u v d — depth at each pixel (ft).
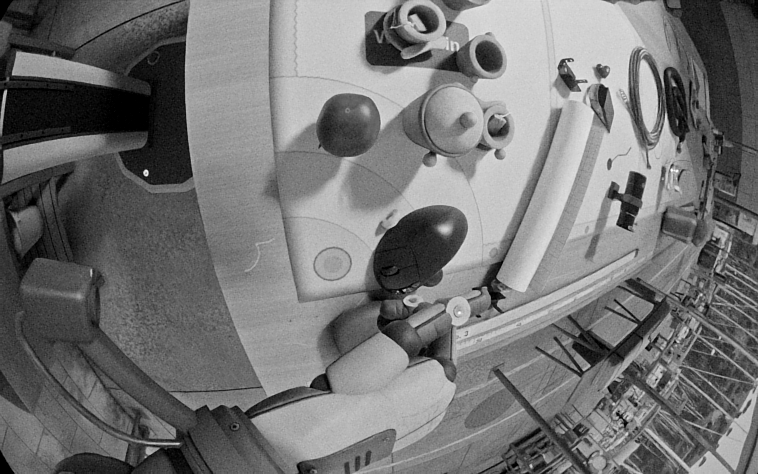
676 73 1.444
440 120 0.748
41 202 1.578
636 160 1.586
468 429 7.527
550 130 1.195
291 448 0.235
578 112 1.037
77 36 1.294
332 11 0.745
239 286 0.992
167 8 1.916
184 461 0.169
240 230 0.925
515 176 1.216
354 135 0.739
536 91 1.094
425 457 7.528
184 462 0.167
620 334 10.256
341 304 1.161
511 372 6.820
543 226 1.165
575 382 9.897
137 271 2.993
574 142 1.066
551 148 1.165
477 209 1.208
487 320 1.478
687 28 3.472
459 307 0.403
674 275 12.809
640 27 1.182
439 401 0.327
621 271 2.044
